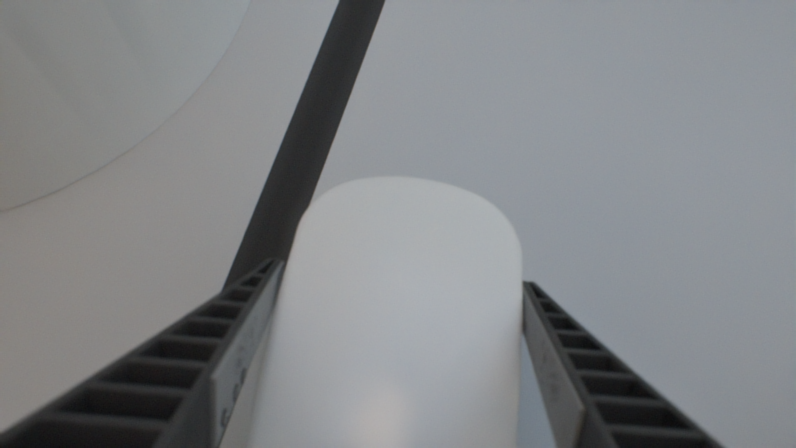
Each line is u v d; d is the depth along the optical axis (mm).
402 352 163
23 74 186
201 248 235
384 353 162
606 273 237
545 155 254
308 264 176
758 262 241
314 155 250
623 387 135
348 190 192
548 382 145
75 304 226
